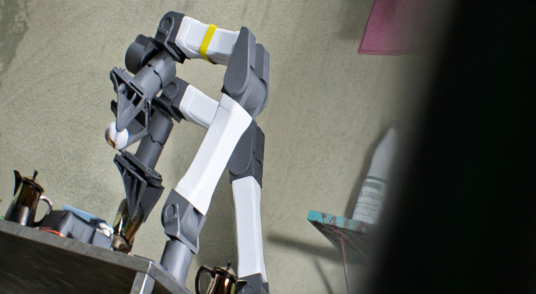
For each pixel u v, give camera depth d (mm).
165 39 3588
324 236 3858
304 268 3861
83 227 3571
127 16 4561
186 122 4272
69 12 4721
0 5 4930
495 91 137
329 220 3598
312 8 4144
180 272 3383
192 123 4257
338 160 3915
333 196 3885
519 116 137
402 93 143
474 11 140
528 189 136
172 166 4245
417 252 135
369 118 3903
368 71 3957
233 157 3846
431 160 137
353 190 3855
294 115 4052
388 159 141
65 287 3809
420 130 139
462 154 136
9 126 4702
